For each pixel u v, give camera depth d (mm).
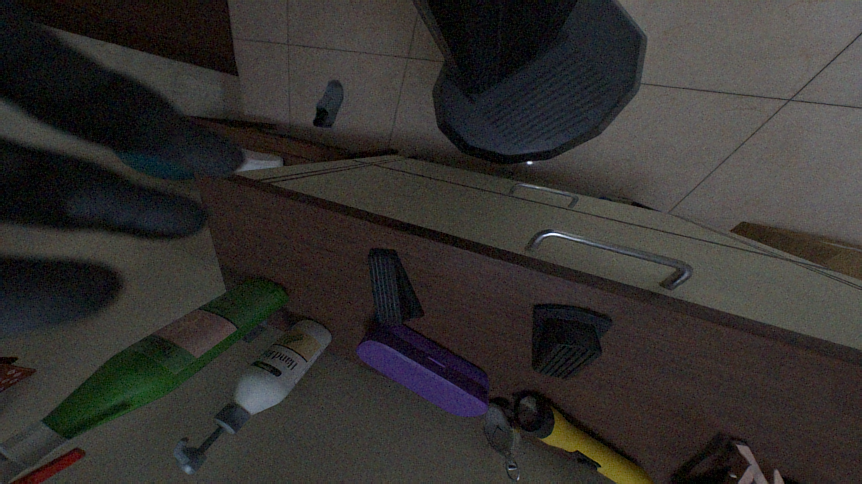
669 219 527
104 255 496
